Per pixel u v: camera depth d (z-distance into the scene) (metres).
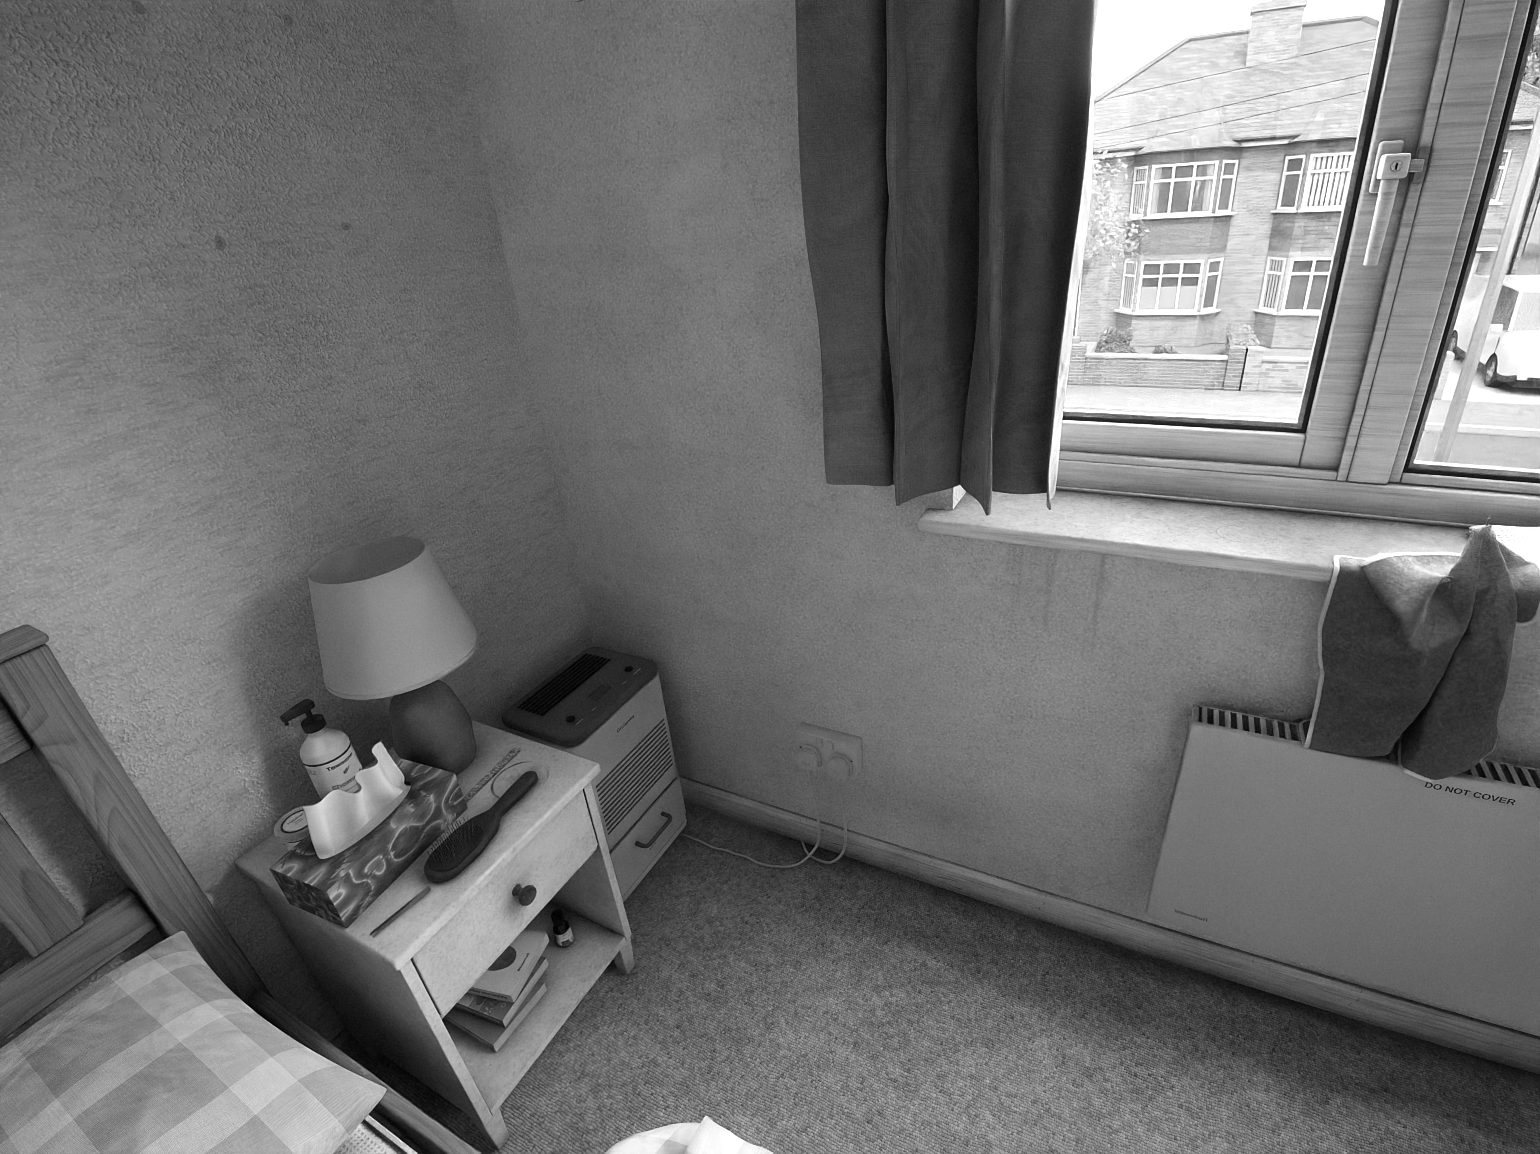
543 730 1.415
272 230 1.027
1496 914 0.977
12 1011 0.827
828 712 1.536
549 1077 1.287
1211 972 1.349
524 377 1.491
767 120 1.063
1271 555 0.964
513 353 1.456
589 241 1.299
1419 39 0.814
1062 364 0.937
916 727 1.442
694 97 1.097
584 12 1.115
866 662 1.429
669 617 1.636
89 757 0.858
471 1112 1.124
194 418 0.977
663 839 1.717
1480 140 0.817
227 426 1.016
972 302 1.034
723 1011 1.377
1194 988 1.332
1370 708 0.954
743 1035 1.332
